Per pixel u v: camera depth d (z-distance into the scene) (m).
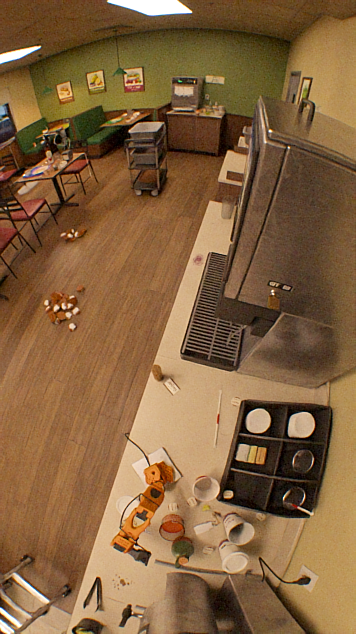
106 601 0.406
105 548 0.564
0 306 2.172
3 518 1.118
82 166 2.794
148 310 2.111
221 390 0.882
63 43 1.614
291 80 1.872
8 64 1.528
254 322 0.583
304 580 0.294
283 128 0.198
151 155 2.487
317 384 0.791
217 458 0.758
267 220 0.299
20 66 2.070
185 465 0.749
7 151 3.465
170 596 0.359
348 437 0.553
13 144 3.514
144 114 3.627
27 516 1.179
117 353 1.915
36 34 0.811
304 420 0.680
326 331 0.481
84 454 1.508
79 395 1.737
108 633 0.272
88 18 0.843
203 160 3.685
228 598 0.365
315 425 0.693
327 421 0.625
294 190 0.242
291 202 0.259
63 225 2.785
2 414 1.612
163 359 0.953
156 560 0.539
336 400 0.708
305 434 0.656
